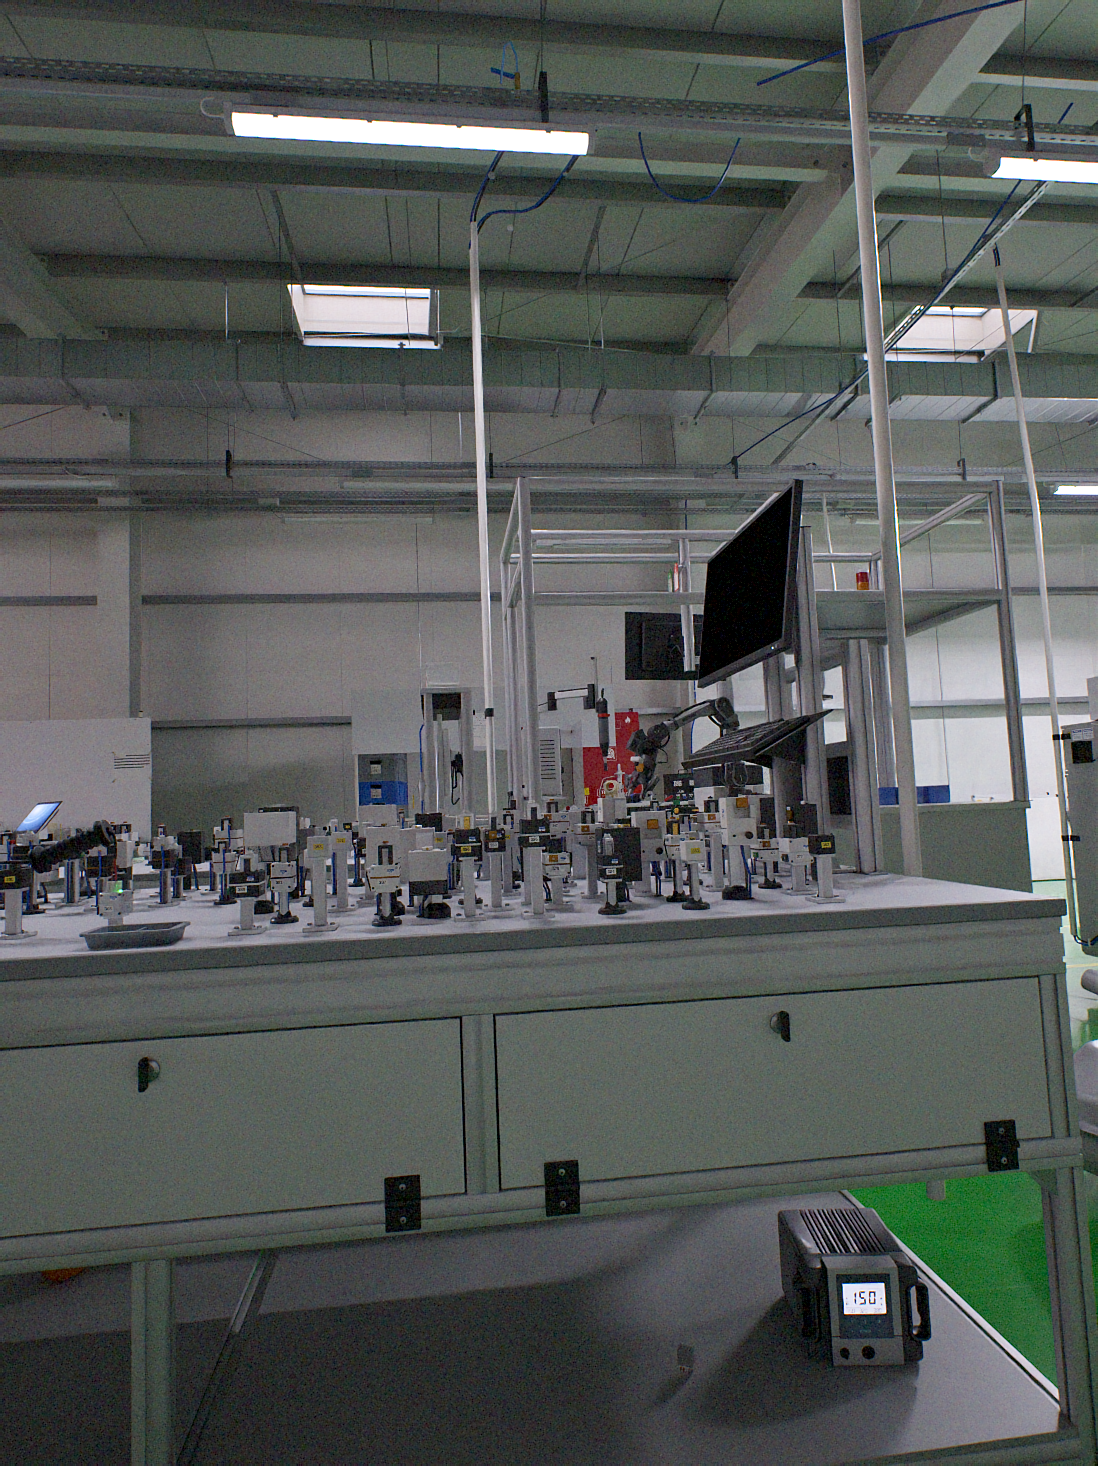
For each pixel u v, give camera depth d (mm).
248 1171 1056
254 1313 1520
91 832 1251
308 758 9202
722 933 1147
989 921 1201
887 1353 1295
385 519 8584
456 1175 1085
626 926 1132
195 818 9007
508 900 1464
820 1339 1310
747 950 1161
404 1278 1592
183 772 9033
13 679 8910
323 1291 1559
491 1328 1429
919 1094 1168
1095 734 4527
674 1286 1530
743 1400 1234
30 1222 1022
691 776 7295
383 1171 1075
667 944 1143
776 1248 1644
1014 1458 1139
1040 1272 1883
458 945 1104
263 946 1075
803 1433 1166
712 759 1862
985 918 1194
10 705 8883
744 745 1696
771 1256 1617
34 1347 1427
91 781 7457
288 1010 1083
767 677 1984
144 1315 1027
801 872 1384
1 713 8866
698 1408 1222
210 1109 1057
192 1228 1042
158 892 1841
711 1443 1154
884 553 1713
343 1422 1222
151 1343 1030
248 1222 1050
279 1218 1055
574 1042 1118
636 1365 1320
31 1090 1034
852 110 1795
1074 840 4684
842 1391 1244
